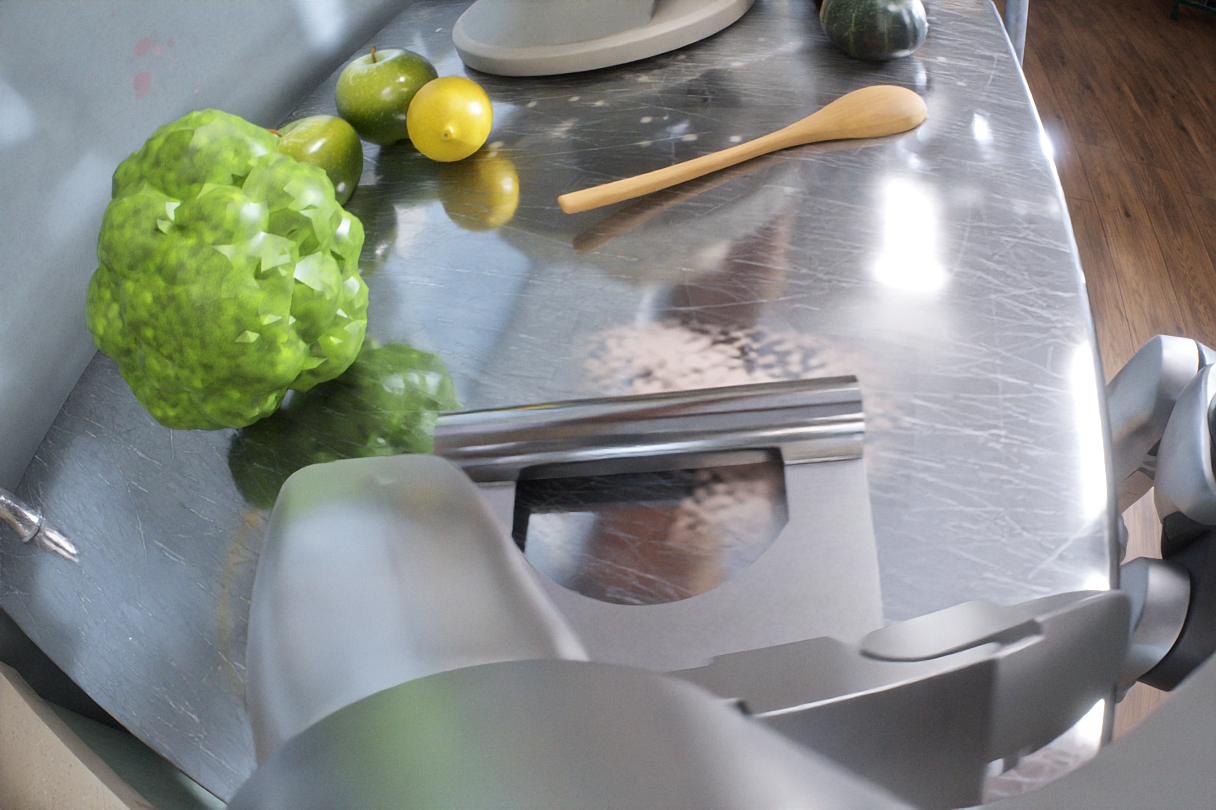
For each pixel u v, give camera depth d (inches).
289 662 2.33
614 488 9.95
